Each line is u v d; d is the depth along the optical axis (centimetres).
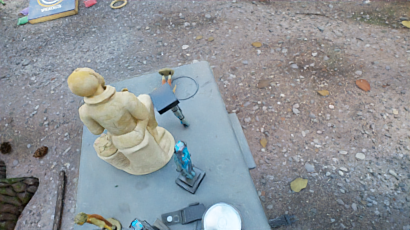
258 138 100.8
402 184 82.1
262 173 92.1
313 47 128.8
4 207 91.2
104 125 38.2
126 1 187.9
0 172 107.2
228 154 52.6
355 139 94.4
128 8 184.3
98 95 34.0
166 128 59.2
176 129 58.6
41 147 110.5
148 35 157.8
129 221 47.1
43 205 97.5
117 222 46.6
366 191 82.8
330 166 89.5
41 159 110.8
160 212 47.3
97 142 46.5
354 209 79.8
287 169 91.4
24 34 184.1
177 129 58.6
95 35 168.1
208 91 64.4
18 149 116.7
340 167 88.8
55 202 96.9
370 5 142.9
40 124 124.6
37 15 187.0
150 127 49.2
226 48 139.0
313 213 81.0
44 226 91.8
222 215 34.3
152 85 68.9
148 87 68.7
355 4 144.9
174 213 46.6
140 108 38.9
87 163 56.5
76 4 191.4
